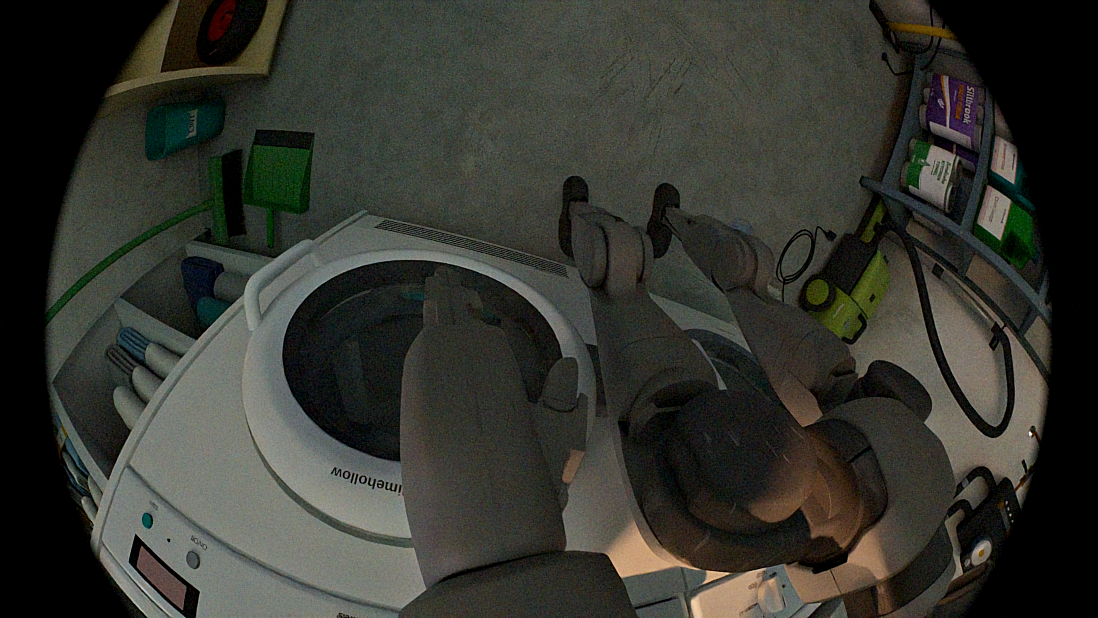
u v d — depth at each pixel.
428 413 0.063
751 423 0.126
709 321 0.824
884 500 0.062
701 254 0.466
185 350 0.272
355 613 0.111
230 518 0.107
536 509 0.058
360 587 0.131
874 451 0.082
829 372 0.209
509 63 0.439
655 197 0.641
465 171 0.587
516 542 0.050
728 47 0.385
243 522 0.113
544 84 0.475
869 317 0.670
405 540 0.181
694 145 0.561
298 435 0.161
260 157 0.442
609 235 0.332
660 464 0.139
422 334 0.086
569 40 0.410
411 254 0.426
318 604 0.102
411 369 0.077
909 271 0.528
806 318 0.267
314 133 0.457
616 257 0.328
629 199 0.652
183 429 0.121
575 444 0.098
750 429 0.122
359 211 0.609
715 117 0.510
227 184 0.416
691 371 0.210
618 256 0.328
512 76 0.459
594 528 0.238
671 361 0.212
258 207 0.530
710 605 0.182
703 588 0.200
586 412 0.116
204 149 0.345
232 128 0.355
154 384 0.194
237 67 0.187
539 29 0.391
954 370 0.304
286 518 0.140
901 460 0.066
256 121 0.377
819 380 0.219
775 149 0.543
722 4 0.306
